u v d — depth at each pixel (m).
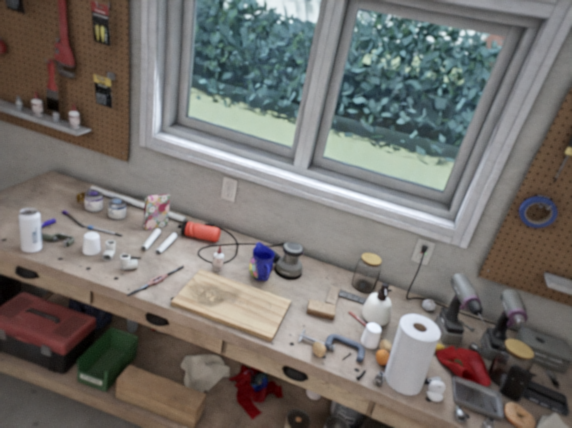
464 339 1.942
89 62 2.198
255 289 1.928
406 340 1.546
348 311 1.949
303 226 2.217
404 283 2.172
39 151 2.524
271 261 1.977
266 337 1.712
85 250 1.955
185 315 1.758
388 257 2.145
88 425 2.342
